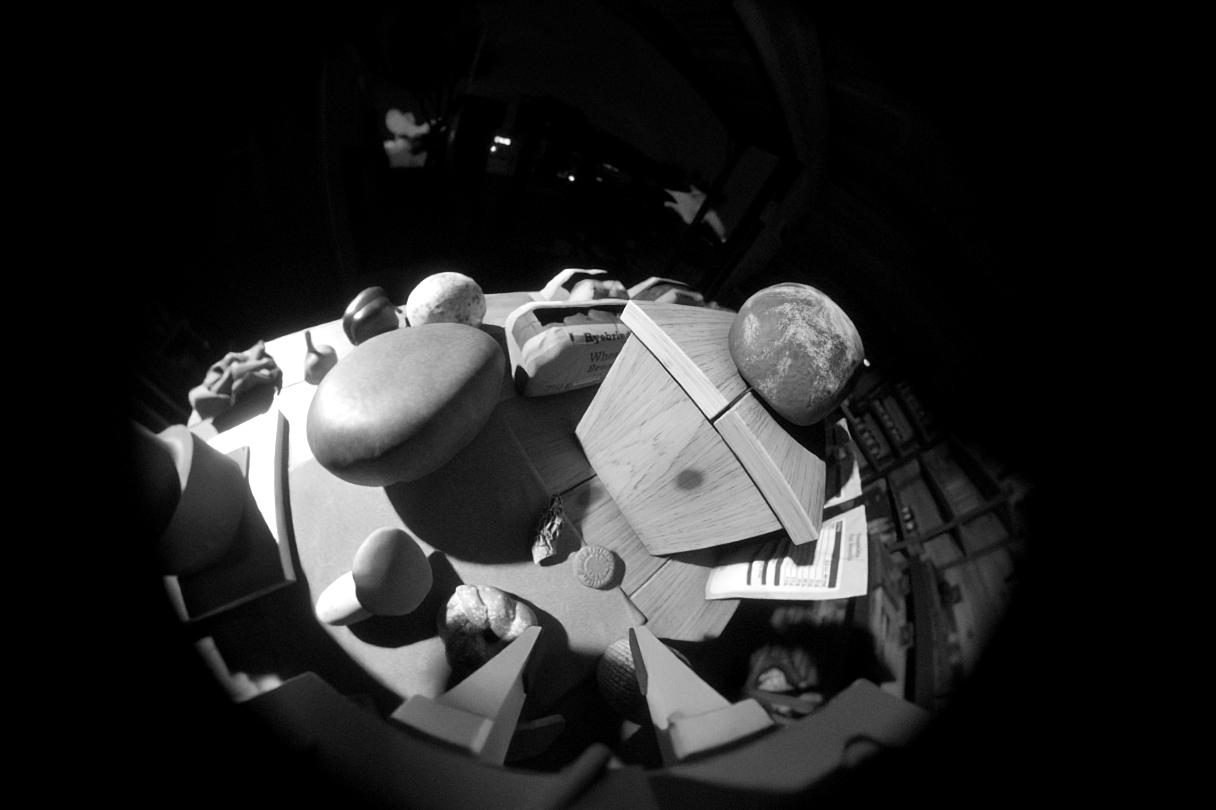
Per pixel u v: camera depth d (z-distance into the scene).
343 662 0.056
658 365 0.159
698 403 0.131
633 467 0.212
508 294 0.436
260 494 0.077
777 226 1.217
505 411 0.277
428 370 0.158
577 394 0.337
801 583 0.123
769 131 1.013
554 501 0.223
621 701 0.088
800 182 0.854
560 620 0.161
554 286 0.430
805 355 0.098
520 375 0.282
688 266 7.424
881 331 1.090
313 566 0.089
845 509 1.615
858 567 0.089
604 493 0.260
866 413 1.369
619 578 0.204
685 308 0.188
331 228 0.698
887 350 1.083
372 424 0.113
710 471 0.146
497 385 0.207
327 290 0.952
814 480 0.111
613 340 0.292
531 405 0.296
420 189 4.454
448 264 1.896
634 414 0.192
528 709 0.095
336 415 0.103
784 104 0.351
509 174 1.732
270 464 0.096
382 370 0.141
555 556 0.198
